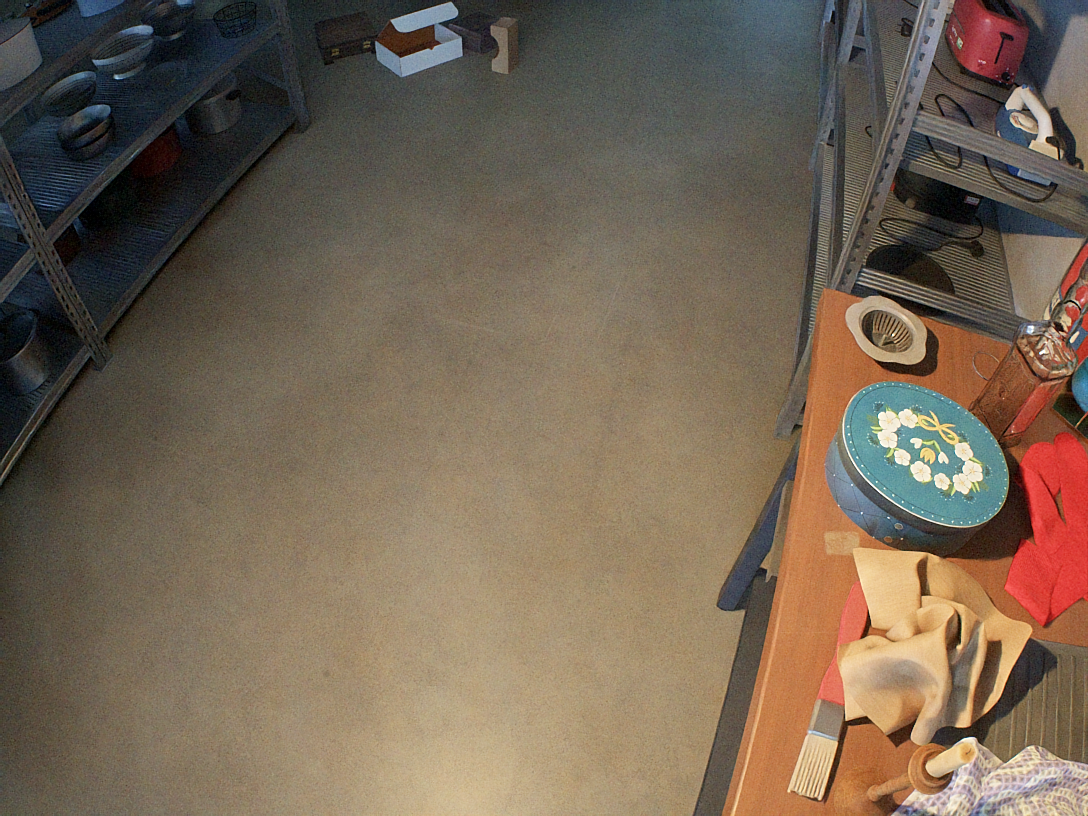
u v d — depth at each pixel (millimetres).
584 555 1669
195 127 2472
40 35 1586
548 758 1393
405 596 1604
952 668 589
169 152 2356
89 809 1248
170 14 2306
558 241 2288
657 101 2812
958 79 1456
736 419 1893
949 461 690
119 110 1970
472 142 2618
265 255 2263
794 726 606
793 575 697
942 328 898
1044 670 611
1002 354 873
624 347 2033
